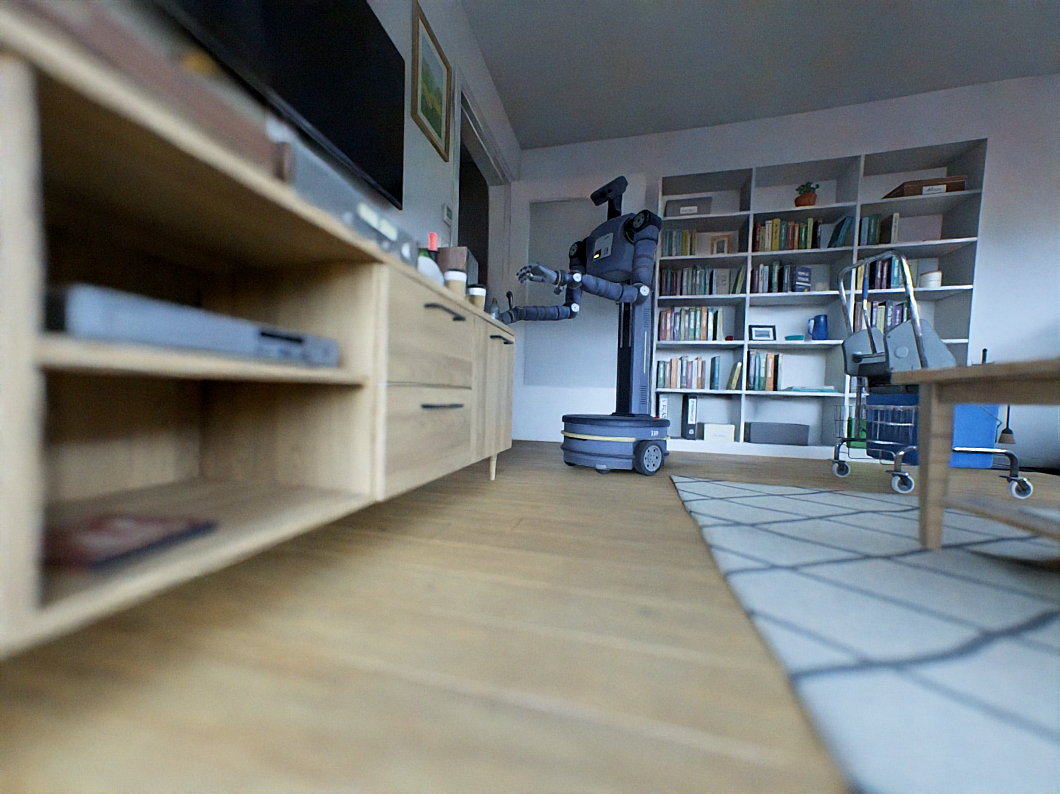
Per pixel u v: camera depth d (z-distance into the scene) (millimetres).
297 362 653
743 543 963
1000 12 2195
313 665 507
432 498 1334
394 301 804
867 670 521
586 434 1858
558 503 1321
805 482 1812
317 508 673
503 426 1569
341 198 744
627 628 608
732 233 2992
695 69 2542
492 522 1100
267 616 613
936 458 966
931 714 456
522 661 524
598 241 1983
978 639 609
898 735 424
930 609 688
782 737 423
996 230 2650
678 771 379
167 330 466
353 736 406
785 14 2199
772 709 460
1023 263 2622
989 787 375
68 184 525
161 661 513
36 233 643
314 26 1115
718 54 2436
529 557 867
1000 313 2651
